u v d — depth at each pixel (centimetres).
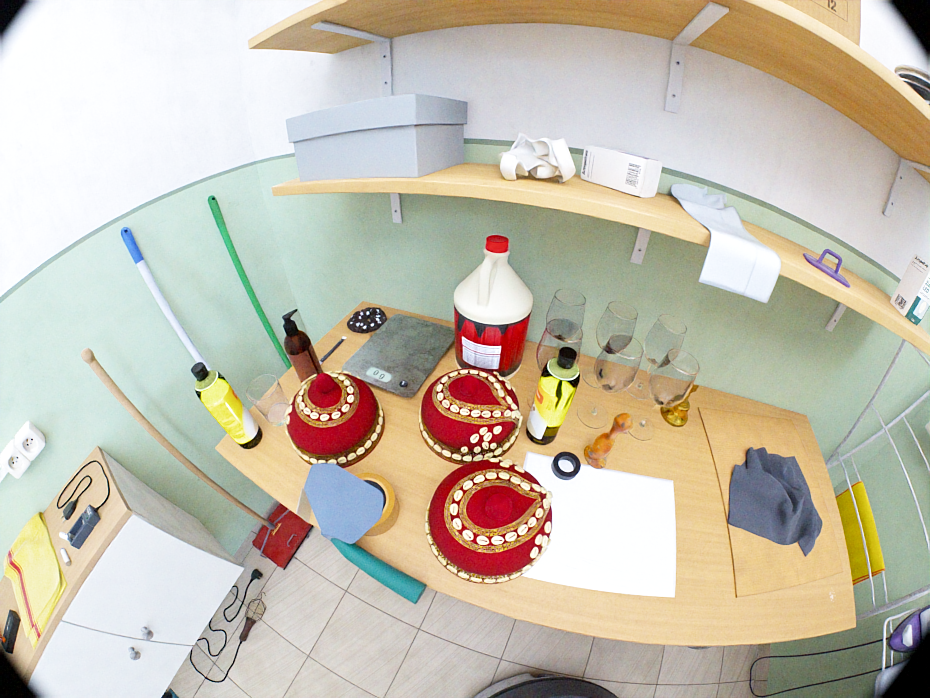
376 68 46.7
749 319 48.4
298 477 47.4
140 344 53.7
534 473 49.2
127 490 40.4
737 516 36.2
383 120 35.2
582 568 35.9
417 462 51.2
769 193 33.3
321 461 47.5
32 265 22.3
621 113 38.4
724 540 34.3
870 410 37.3
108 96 24.9
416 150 37.4
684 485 44.1
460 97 46.6
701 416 55.2
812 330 40.8
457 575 35.8
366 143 38.8
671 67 29.0
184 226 58.6
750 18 11.3
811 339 41.8
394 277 81.5
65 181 24.4
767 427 50.1
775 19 8.9
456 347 65.8
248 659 61.8
